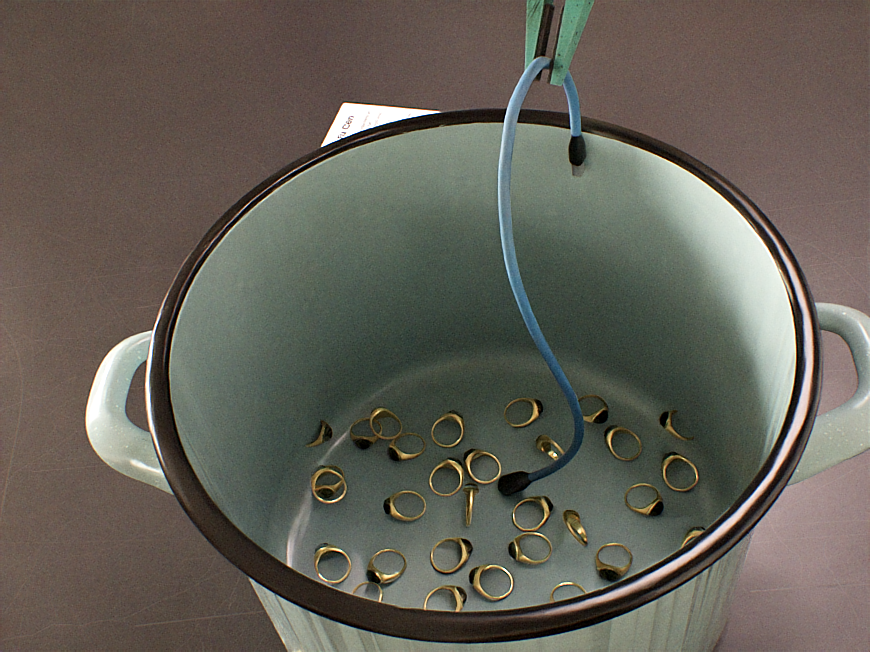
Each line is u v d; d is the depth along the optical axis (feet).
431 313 2.008
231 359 1.639
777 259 1.404
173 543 1.920
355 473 1.981
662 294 1.778
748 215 1.462
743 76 2.679
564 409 2.035
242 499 1.704
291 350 1.822
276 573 1.158
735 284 1.559
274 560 1.171
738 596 1.755
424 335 2.052
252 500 1.770
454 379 2.109
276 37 2.984
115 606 1.845
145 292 2.354
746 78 2.672
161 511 1.968
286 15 3.055
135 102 2.838
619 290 1.860
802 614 1.724
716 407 1.789
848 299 2.160
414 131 1.663
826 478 1.888
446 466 1.954
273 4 3.102
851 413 1.375
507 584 1.800
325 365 1.935
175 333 1.421
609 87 2.696
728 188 1.499
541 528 1.865
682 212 1.604
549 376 2.092
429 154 1.705
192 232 2.472
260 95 2.806
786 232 2.302
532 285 1.953
